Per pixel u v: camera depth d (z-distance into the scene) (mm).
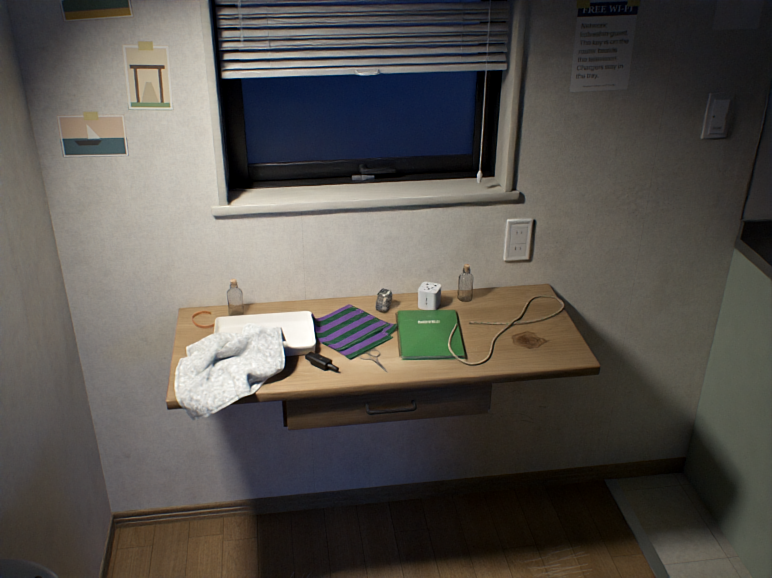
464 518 2560
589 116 2103
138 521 2514
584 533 2511
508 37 2037
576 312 2386
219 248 2128
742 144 2204
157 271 2133
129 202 2034
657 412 2614
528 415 2543
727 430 2454
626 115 2116
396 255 2212
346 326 2109
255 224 2111
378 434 2493
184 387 1866
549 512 2585
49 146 1941
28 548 1693
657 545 2472
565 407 2549
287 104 2119
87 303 2148
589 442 2633
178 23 1853
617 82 2069
